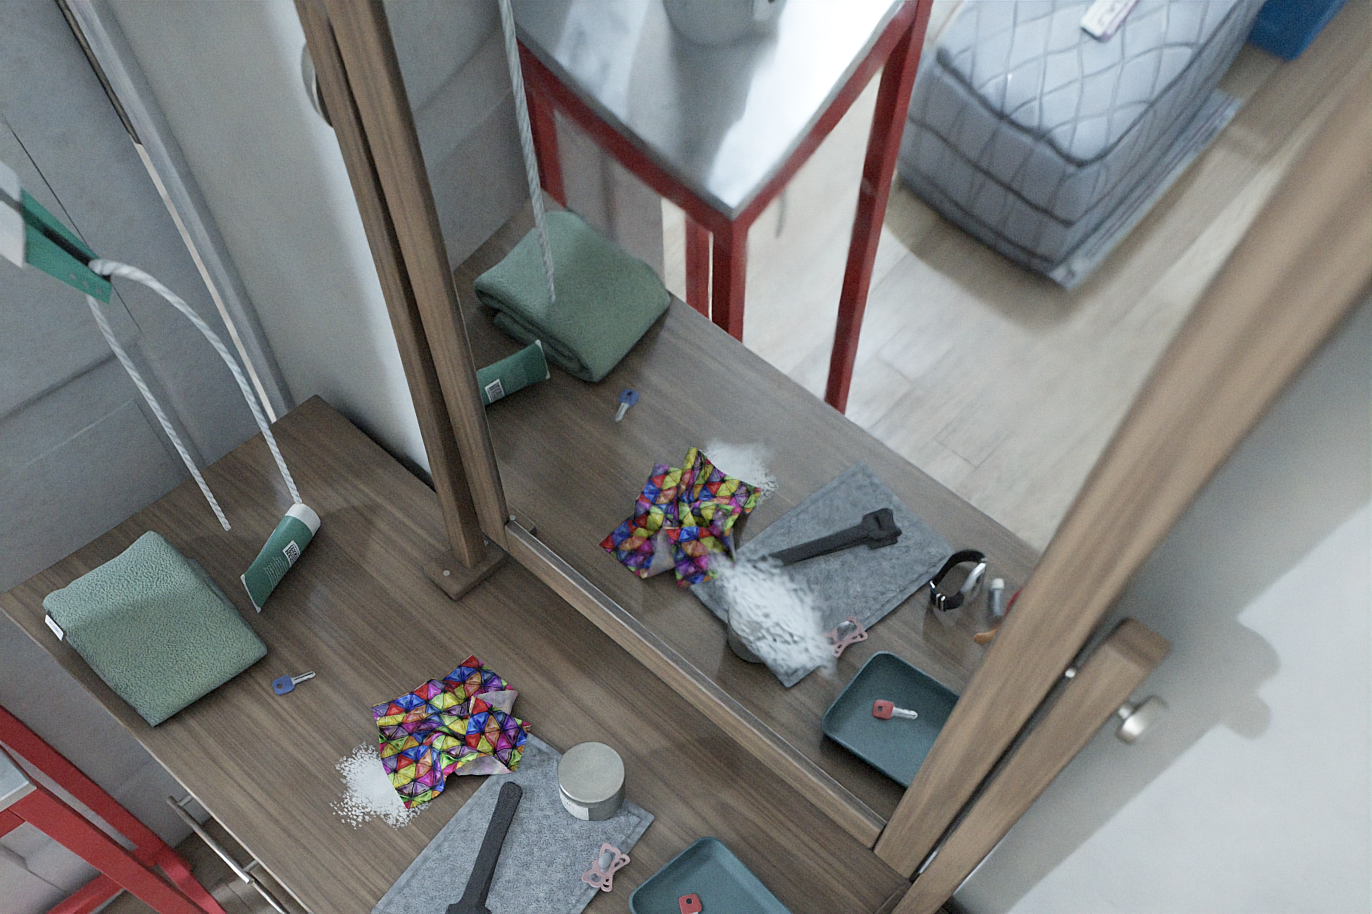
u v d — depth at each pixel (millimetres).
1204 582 566
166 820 1880
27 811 1042
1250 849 685
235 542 1174
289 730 1084
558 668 1119
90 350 1250
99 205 1192
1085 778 754
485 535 1184
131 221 1217
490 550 1157
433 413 937
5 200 719
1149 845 756
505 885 1019
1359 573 513
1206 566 559
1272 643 565
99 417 1303
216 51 966
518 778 1064
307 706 1096
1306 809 630
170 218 1242
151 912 1913
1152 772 699
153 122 1117
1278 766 620
